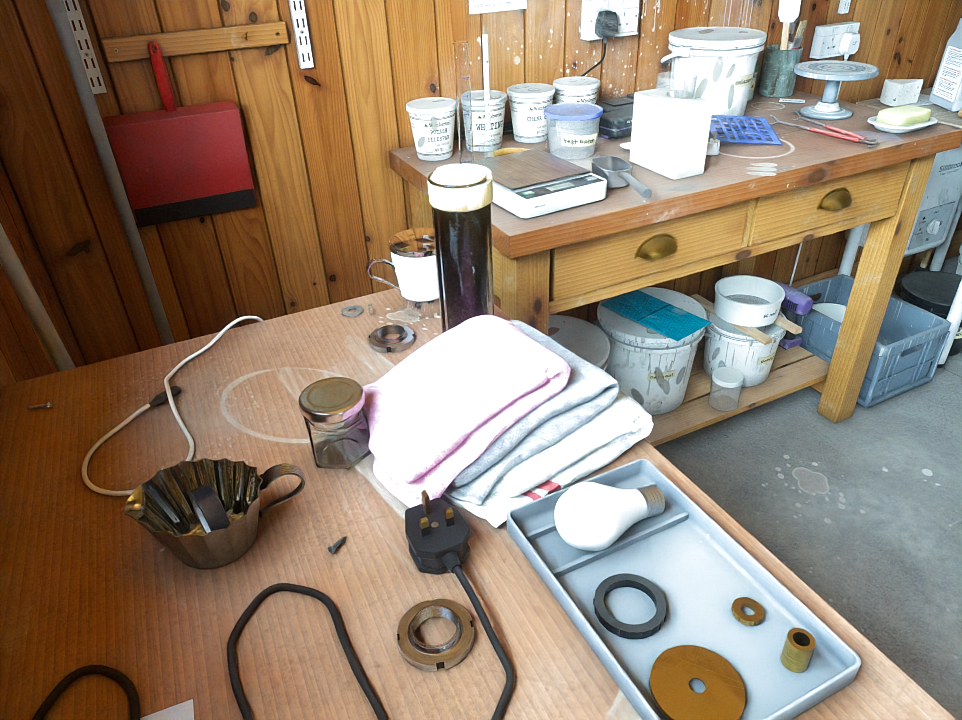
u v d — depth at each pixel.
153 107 1.374
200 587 0.567
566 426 0.649
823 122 1.691
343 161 1.596
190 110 1.370
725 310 1.930
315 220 1.637
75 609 0.553
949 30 2.298
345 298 1.768
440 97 1.555
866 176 1.579
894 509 1.765
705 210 1.355
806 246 2.504
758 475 1.886
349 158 1.599
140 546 0.607
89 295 1.488
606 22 1.656
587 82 1.639
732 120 1.735
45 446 0.728
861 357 1.941
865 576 1.595
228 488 0.628
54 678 0.503
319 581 0.568
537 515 0.614
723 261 1.508
